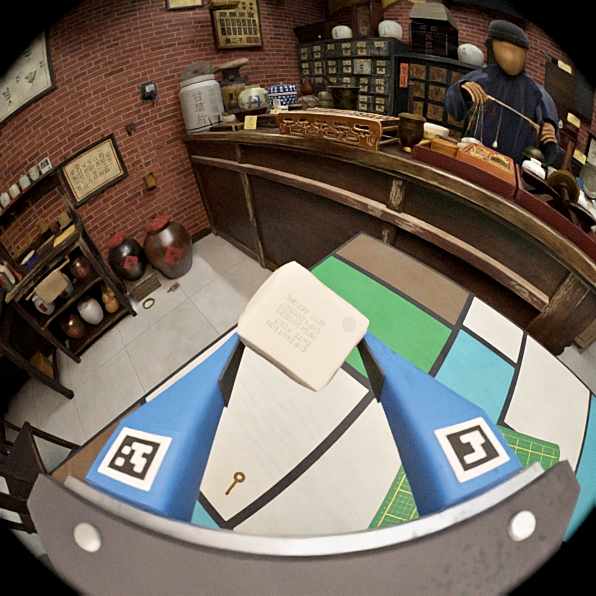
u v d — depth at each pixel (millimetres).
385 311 545
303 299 86
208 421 61
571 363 892
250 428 396
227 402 77
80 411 1042
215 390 70
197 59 1068
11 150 486
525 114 476
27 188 670
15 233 783
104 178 1172
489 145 763
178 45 890
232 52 1183
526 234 395
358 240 729
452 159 469
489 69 439
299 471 339
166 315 1536
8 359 941
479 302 531
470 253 573
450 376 418
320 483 322
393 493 289
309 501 301
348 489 309
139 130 1166
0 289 765
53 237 1016
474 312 512
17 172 611
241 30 1031
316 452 360
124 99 936
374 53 1106
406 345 480
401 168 574
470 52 655
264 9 976
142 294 1637
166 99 1151
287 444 373
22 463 364
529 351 409
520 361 399
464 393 387
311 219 1073
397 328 511
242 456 361
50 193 902
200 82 1023
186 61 1029
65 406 1049
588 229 292
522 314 529
